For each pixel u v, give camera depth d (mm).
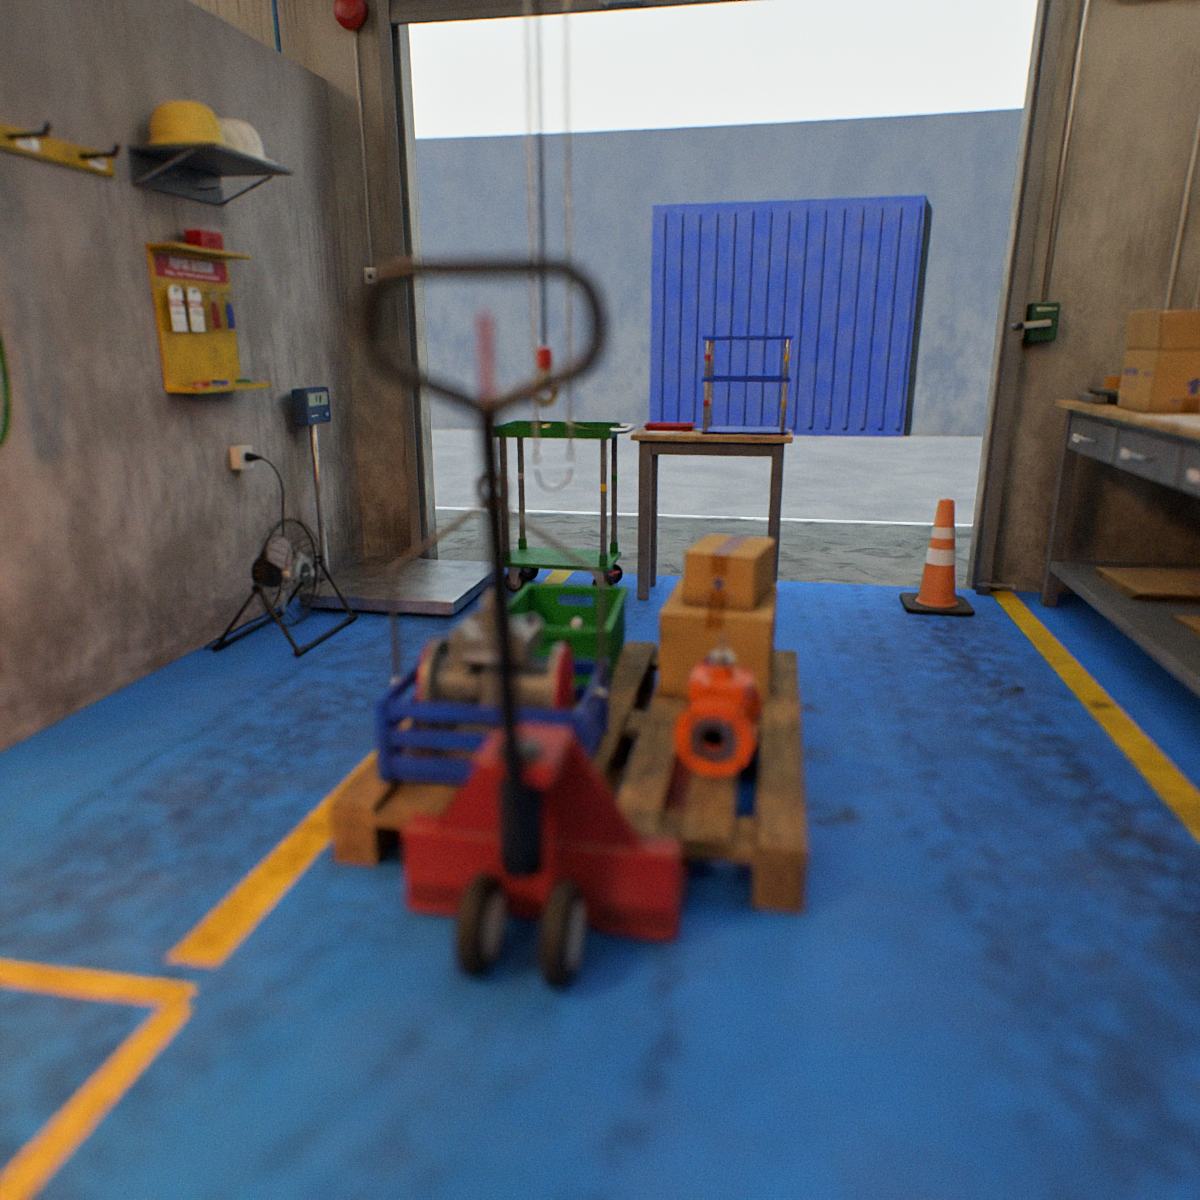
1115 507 3965
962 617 3749
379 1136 1316
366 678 3080
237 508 3576
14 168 2503
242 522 3614
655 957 1687
